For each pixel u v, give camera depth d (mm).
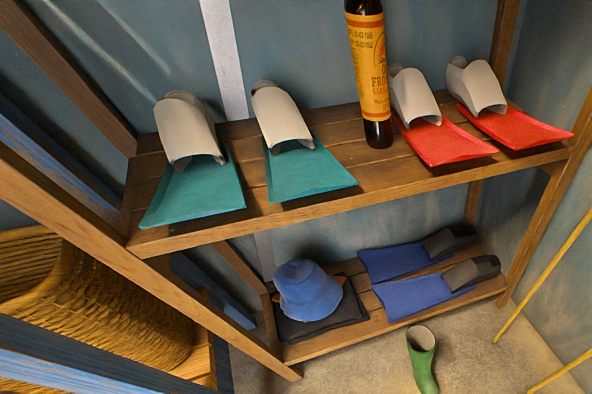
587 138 448
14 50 339
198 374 543
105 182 477
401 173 400
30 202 249
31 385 425
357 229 774
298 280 599
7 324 260
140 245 317
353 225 757
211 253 662
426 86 440
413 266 829
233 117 470
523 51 543
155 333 477
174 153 363
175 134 360
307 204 359
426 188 407
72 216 269
